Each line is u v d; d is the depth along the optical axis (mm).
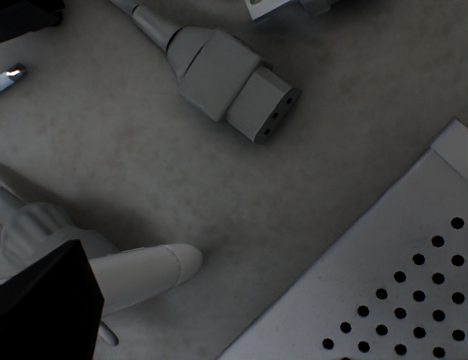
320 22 234
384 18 226
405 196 170
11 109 281
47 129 275
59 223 251
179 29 247
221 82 227
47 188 275
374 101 228
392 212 171
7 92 282
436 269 167
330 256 177
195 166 252
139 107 260
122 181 263
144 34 259
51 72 274
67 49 271
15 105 281
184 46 235
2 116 283
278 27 240
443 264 167
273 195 241
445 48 220
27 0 236
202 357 252
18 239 245
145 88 259
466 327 165
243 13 244
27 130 279
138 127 260
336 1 220
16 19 247
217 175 249
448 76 219
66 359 72
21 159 280
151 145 258
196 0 251
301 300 180
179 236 255
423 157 168
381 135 227
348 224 232
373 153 228
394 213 171
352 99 231
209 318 251
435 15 221
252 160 244
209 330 251
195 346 253
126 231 263
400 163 225
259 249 243
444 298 167
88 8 267
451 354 166
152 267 198
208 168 250
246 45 227
